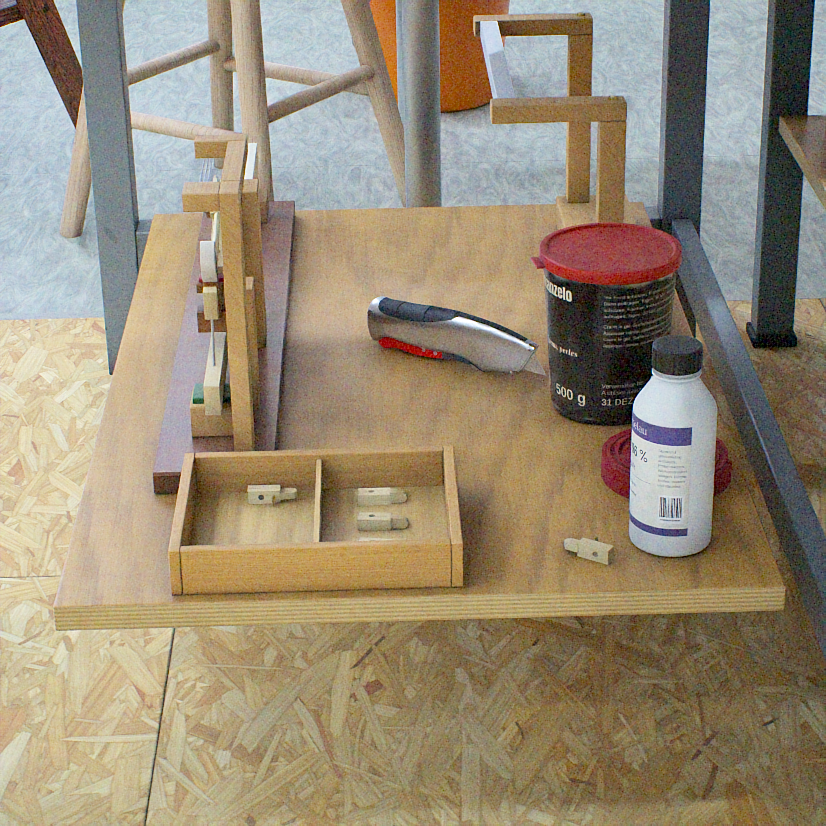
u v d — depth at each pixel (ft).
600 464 5.196
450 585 4.654
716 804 4.890
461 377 5.686
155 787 4.993
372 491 4.998
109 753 5.125
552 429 5.382
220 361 5.225
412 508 4.969
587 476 5.138
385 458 5.034
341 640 5.583
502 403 5.530
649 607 4.653
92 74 6.716
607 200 5.707
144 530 4.929
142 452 5.306
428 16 7.232
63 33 9.110
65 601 4.636
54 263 8.160
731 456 5.222
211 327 5.170
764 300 7.220
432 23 7.252
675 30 6.698
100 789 4.990
